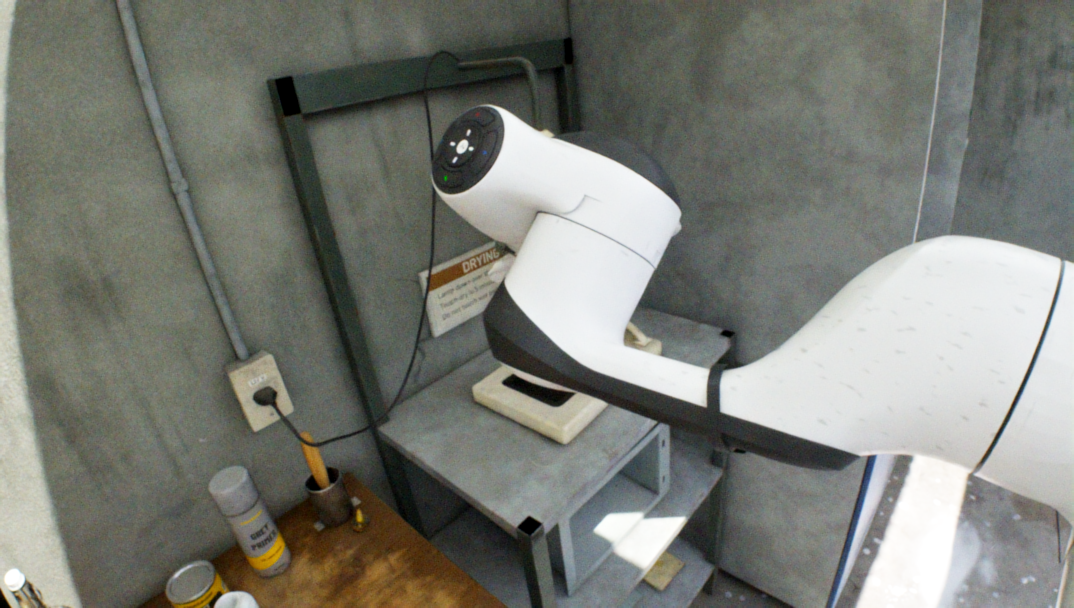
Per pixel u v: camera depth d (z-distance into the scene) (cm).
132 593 77.4
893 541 168.6
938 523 171.4
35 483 64.6
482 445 96.9
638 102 119.9
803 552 138.1
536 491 85.6
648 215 35.1
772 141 103.2
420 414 107.2
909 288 22.6
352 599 78.9
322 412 98.7
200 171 74.6
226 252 80.0
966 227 252.4
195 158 73.7
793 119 98.8
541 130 91.3
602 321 35.2
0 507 60.6
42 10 54.4
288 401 88.7
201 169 74.6
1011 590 142.6
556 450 93.7
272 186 83.1
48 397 64.8
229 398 85.0
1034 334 18.9
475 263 117.4
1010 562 151.4
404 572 82.9
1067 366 17.9
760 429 26.3
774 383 26.0
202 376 81.0
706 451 148.3
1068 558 22.5
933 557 160.0
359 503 97.3
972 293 20.8
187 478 81.9
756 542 148.7
